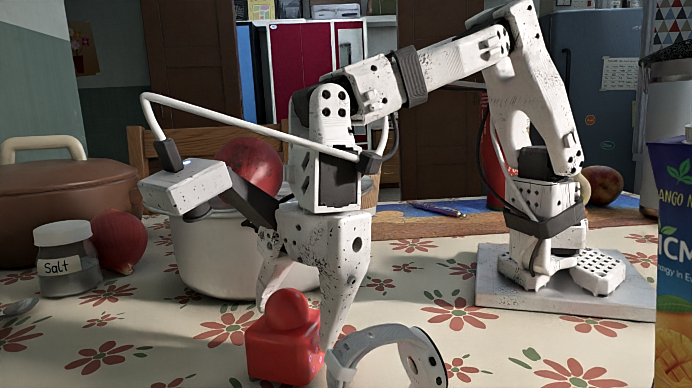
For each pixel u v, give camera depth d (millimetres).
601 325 345
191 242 404
